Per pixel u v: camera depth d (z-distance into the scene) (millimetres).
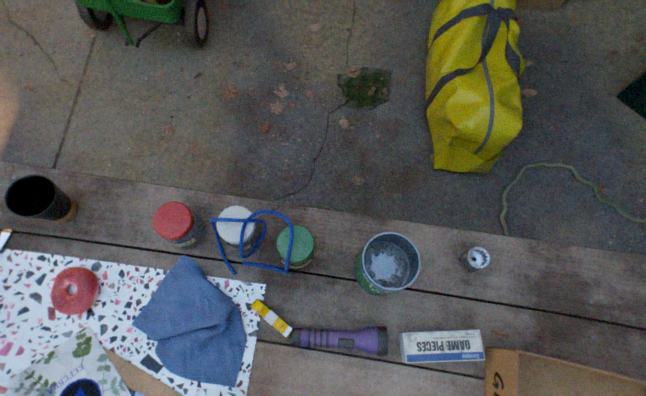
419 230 893
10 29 1936
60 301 819
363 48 1949
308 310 845
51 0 1982
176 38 1950
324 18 1990
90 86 1876
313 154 1805
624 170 1796
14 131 1812
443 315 846
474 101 1519
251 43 1949
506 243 888
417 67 1925
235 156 1798
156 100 1864
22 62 1898
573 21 1986
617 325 850
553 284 866
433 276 867
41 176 811
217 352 818
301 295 853
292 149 1810
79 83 1879
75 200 902
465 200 1755
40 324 833
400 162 1799
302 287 858
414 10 2005
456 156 1693
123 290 850
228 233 771
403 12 2002
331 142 1821
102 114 1841
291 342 829
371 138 1828
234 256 873
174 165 1783
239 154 1800
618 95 1875
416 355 786
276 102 1866
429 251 881
